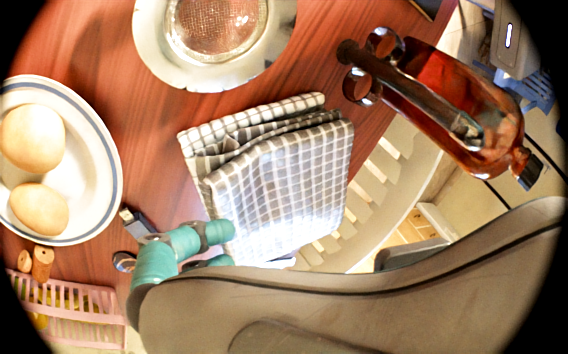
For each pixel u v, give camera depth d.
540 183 1.762
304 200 0.259
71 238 0.219
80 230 0.222
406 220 2.119
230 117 0.228
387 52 0.264
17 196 0.146
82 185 0.209
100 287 0.312
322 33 0.222
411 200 0.383
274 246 0.292
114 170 0.200
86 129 0.168
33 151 0.129
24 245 0.205
